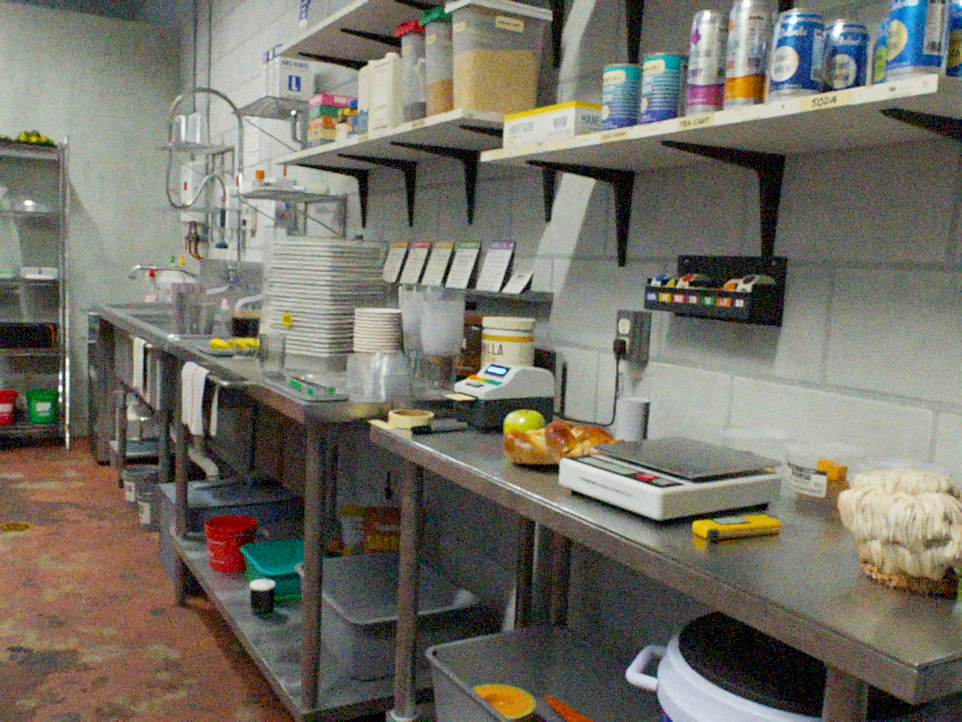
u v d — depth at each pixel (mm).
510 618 2373
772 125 1266
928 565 941
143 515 3890
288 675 2086
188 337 3105
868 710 1002
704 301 1621
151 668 2618
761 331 1616
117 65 5664
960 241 1292
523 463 1526
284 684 2041
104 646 2749
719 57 1343
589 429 1488
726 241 1687
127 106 5719
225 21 4815
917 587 968
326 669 2125
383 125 2349
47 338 5298
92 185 5672
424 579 2422
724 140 1426
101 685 2503
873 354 1418
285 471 4015
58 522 3963
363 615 2448
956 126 1165
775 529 1162
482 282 2397
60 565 3430
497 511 2427
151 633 2857
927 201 1335
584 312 2075
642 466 1308
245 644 2295
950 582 973
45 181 5542
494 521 2440
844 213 1460
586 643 1867
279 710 2409
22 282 5139
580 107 1643
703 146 1484
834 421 1482
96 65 5607
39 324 5513
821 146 1443
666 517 1183
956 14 1084
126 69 5692
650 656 1258
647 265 1883
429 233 2753
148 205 5847
